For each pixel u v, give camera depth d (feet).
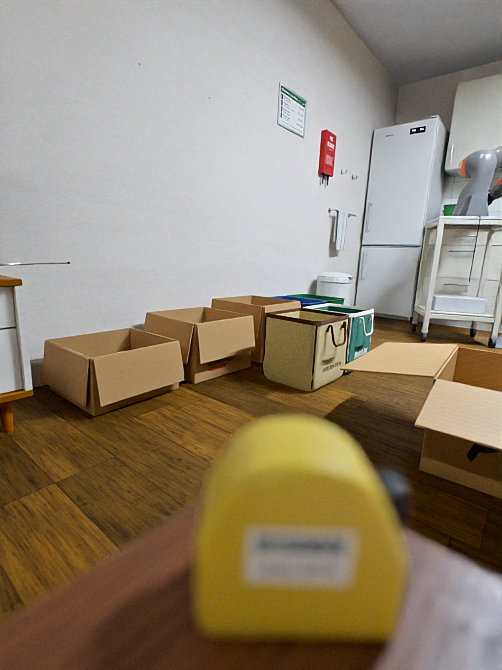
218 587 0.375
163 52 5.123
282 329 4.837
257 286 7.762
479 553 2.181
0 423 3.532
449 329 9.876
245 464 0.378
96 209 4.760
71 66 4.241
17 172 4.002
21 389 3.348
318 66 8.131
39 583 1.862
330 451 0.384
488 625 0.423
